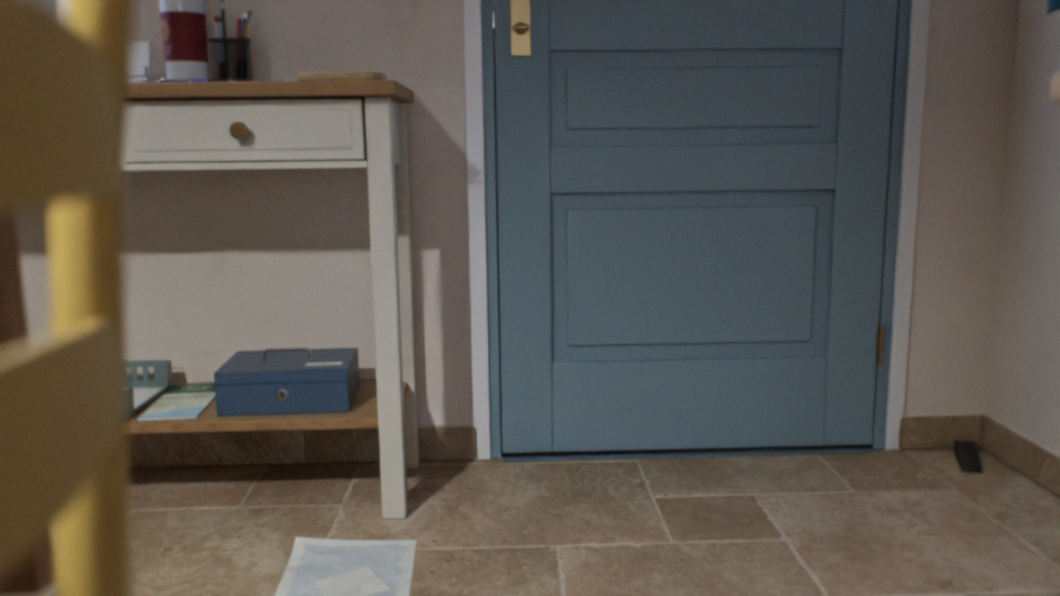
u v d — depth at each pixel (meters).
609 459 2.020
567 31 1.881
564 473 1.941
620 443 2.045
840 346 2.023
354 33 1.866
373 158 1.595
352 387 1.784
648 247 1.974
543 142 1.920
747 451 2.050
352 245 1.944
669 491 1.836
